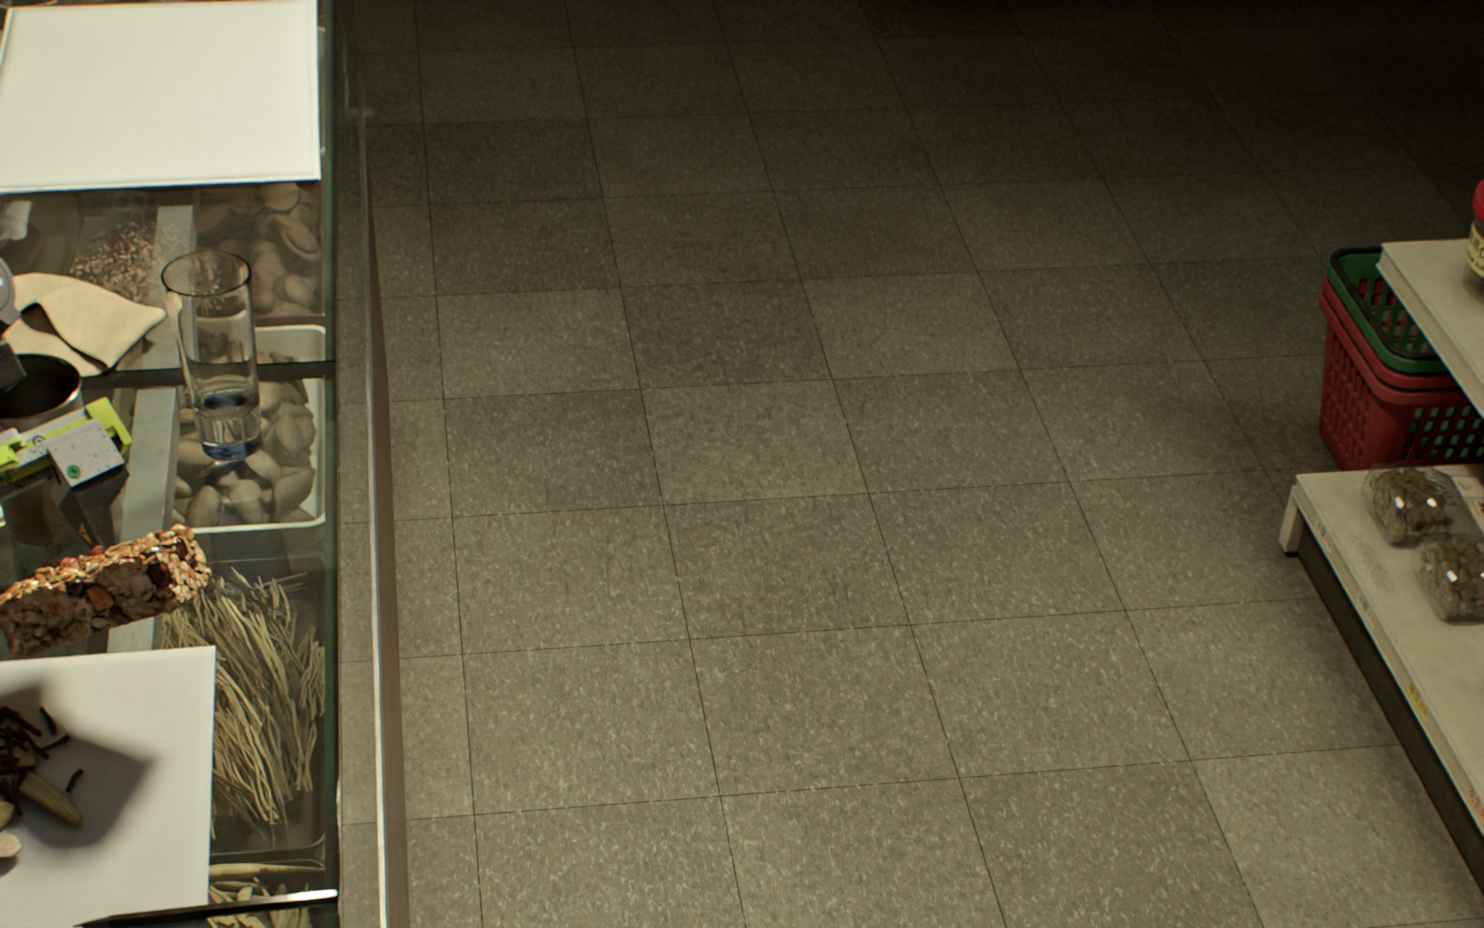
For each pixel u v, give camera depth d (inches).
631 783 103.87
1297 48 168.73
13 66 76.02
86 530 50.90
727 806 102.92
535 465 123.26
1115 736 107.64
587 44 164.79
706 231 144.00
